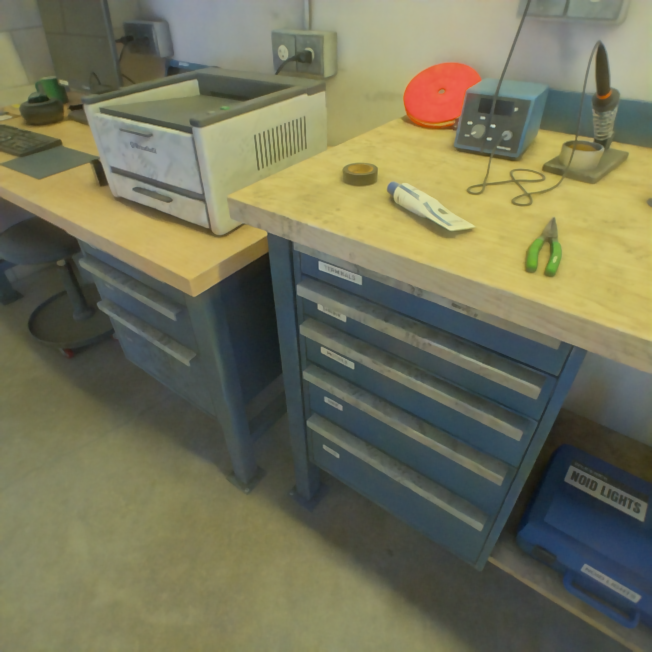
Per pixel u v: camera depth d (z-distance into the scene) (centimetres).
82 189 110.9
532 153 84.1
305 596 107.7
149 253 85.4
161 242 88.7
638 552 84.8
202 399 117.3
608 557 84.3
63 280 170.5
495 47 94.6
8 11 176.4
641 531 87.9
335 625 102.8
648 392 113.6
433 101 97.2
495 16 91.6
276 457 138.4
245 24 129.6
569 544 86.6
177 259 83.5
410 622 102.9
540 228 60.8
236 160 84.7
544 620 102.4
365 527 120.7
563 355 54.6
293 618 104.0
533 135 85.3
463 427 72.4
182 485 131.4
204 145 77.6
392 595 107.5
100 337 170.9
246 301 107.4
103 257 108.4
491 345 60.5
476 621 102.7
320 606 105.9
